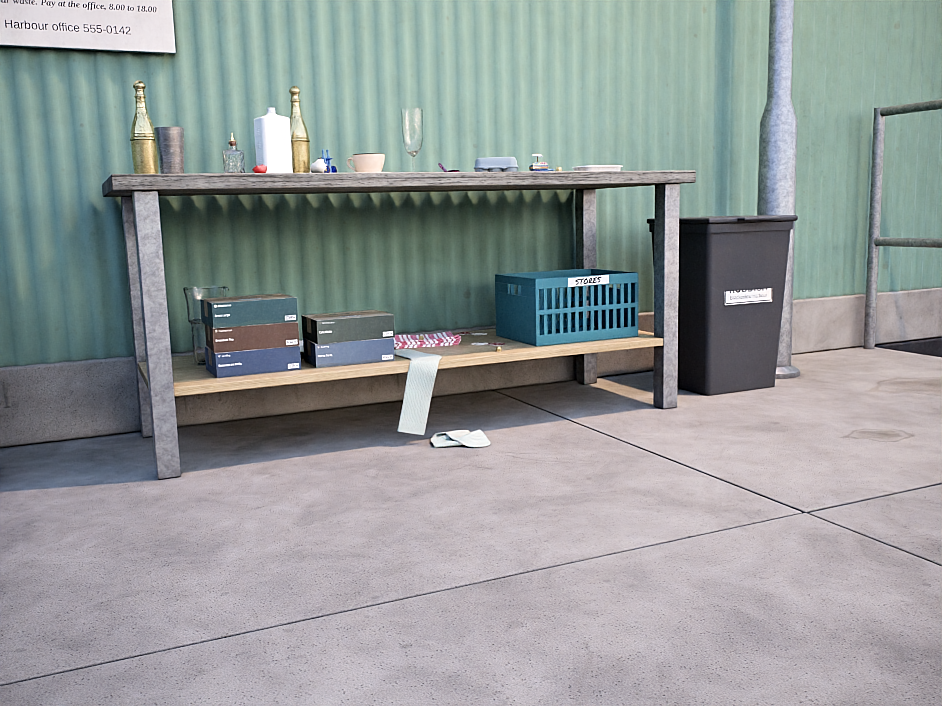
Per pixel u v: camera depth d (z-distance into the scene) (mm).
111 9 2671
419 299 3255
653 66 3523
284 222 2998
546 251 3451
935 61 4186
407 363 2609
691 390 3279
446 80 3175
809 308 4025
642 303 3672
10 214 2658
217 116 2877
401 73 3102
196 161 2868
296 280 3057
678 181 2884
